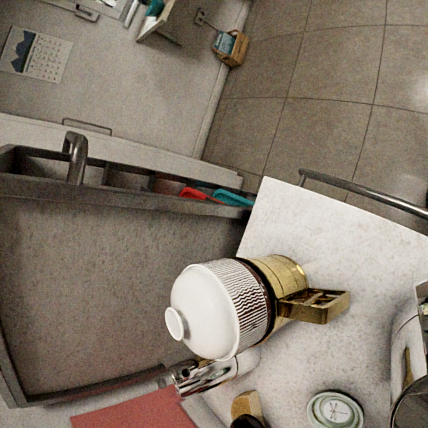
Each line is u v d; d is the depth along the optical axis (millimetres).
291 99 1306
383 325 220
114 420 344
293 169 1288
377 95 886
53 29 886
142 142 1604
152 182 612
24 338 238
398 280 216
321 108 1146
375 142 915
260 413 332
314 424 238
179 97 1637
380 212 894
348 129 1026
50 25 861
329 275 290
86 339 314
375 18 813
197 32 1467
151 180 618
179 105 1667
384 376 201
